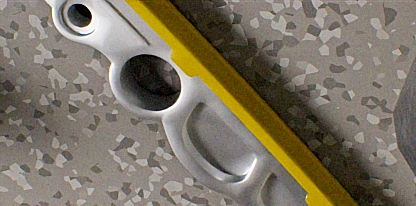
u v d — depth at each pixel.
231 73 0.262
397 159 0.267
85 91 0.275
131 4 0.252
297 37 0.258
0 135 0.286
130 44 0.258
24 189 0.292
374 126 0.264
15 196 0.293
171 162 0.279
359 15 0.252
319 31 0.256
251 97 0.263
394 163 0.267
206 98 0.260
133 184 0.285
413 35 0.252
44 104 0.279
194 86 0.259
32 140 0.285
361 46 0.256
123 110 0.275
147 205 0.287
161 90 0.271
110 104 0.275
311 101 0.264
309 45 0.258
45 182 0.290
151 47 0.257
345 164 0.270
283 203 0.272
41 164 0.287
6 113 0.283
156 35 0.255
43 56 0.273
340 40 0.256
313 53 0.259
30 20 0.270
